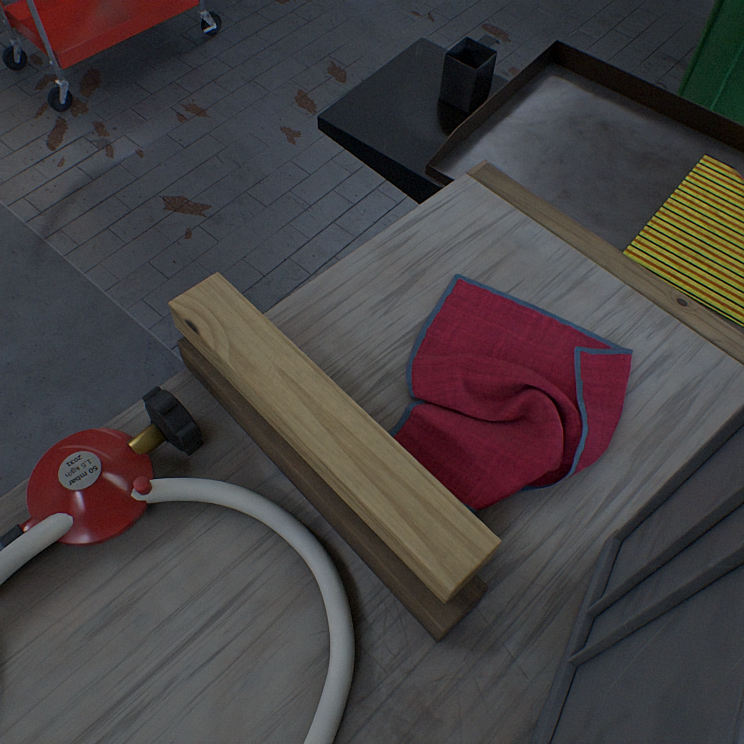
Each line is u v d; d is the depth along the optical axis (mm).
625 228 1088
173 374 1926
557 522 462
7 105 2481
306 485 441
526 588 438
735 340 550
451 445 479
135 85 2553
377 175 2342
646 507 384
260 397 438
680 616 266
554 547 453
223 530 450
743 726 170
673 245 1067
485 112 1191
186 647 411
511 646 419
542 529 459
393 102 1323
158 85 2556
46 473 432
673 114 1212
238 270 2120
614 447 494
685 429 505
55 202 2247
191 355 484
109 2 2569
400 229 597
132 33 2459
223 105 2507
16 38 2500
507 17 2823
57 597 423
